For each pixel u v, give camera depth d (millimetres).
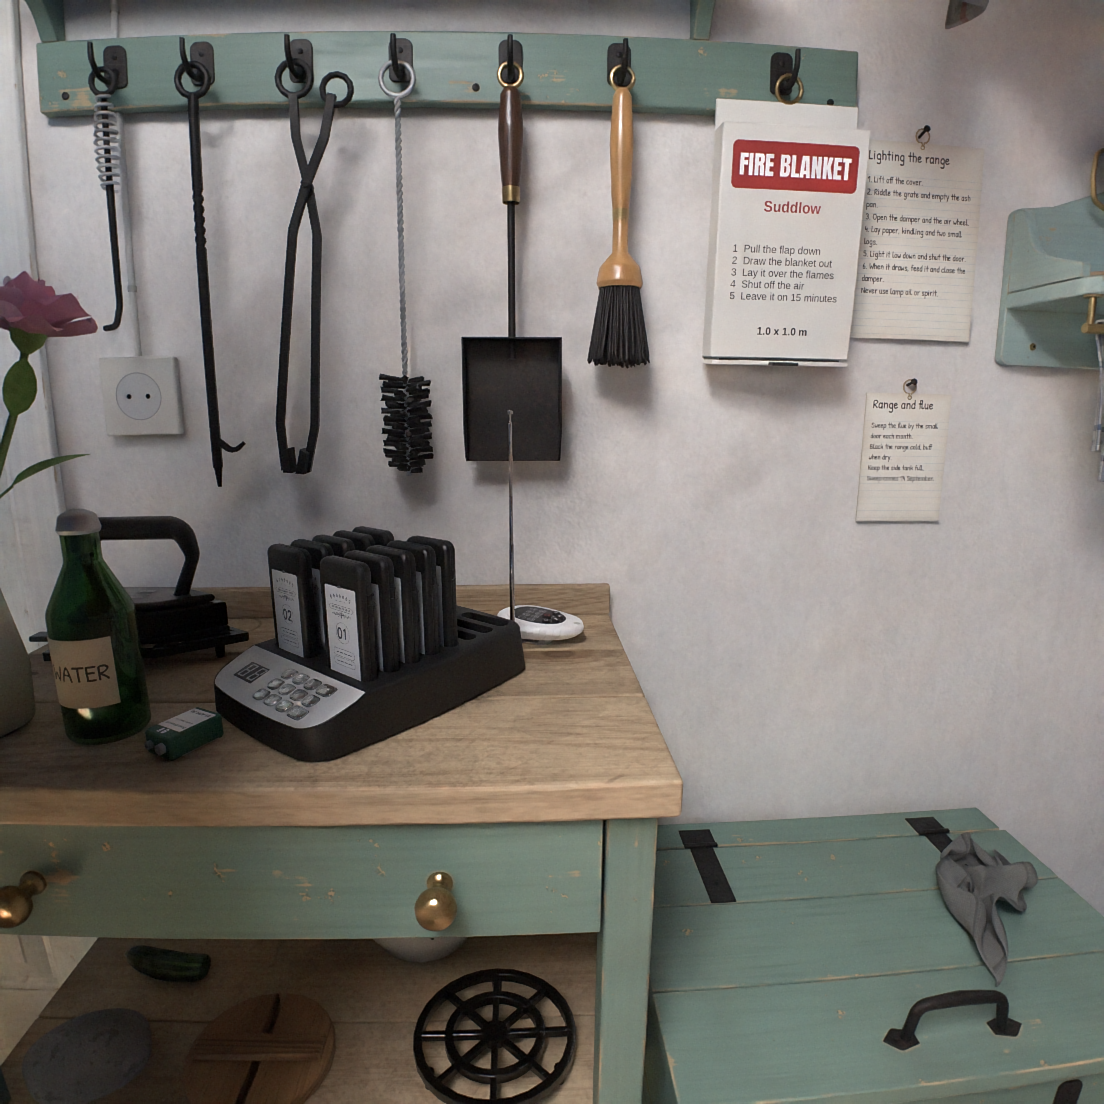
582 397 744
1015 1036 530
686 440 760
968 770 877
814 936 654
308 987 661
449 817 425
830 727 849
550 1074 547
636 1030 492
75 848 426
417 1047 571
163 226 681
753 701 835
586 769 443
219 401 724
